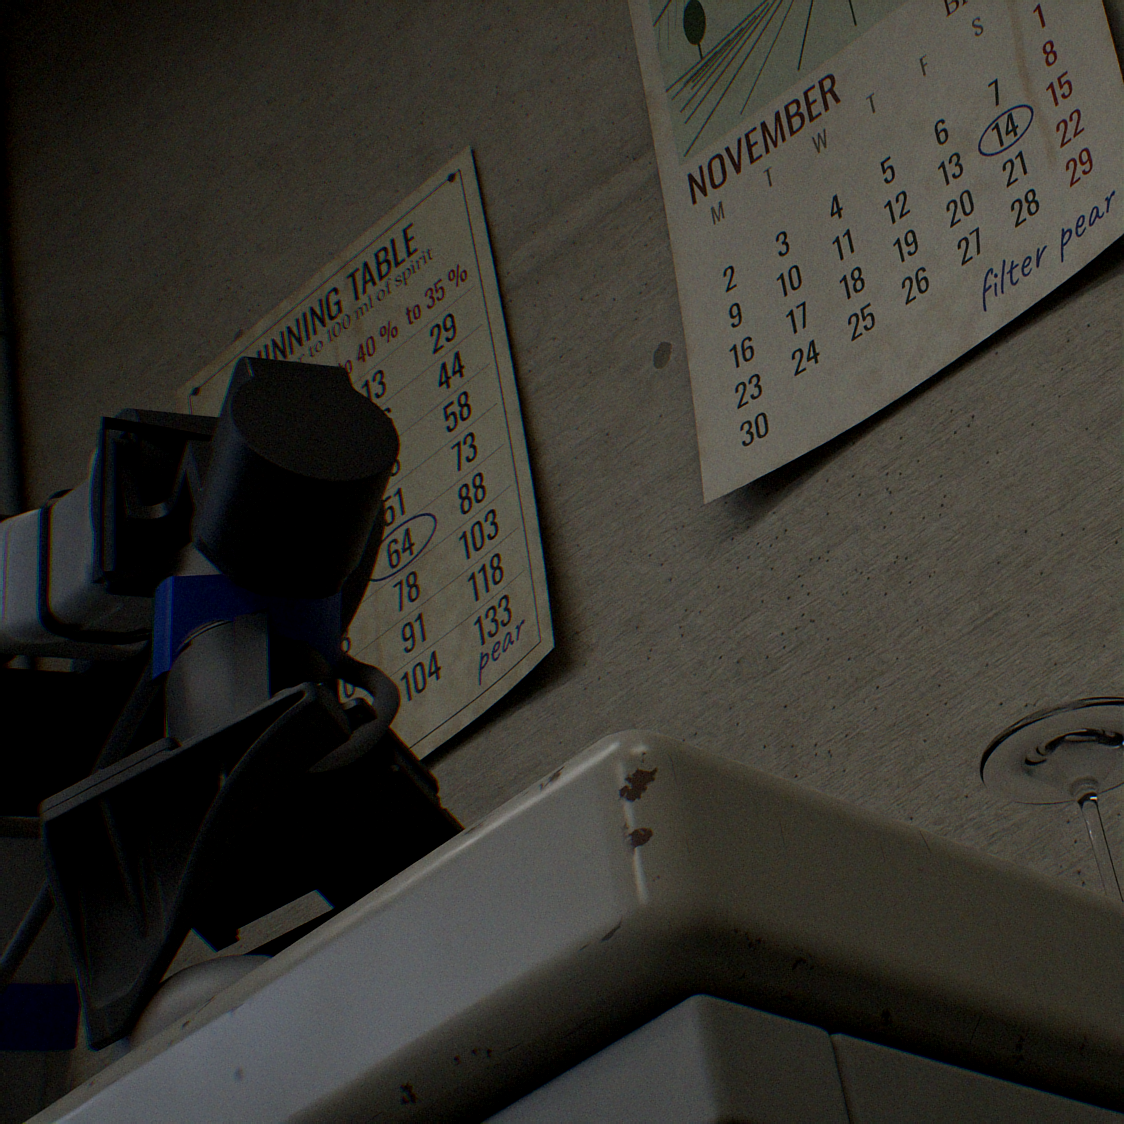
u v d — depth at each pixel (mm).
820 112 1853
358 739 1002
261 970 830
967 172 1756
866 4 1858
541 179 2009
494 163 2046
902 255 1769
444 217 2055
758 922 765
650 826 759
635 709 1798
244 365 1059
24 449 2300
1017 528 1655
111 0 2428
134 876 967
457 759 1883
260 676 1014
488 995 769
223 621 1055
